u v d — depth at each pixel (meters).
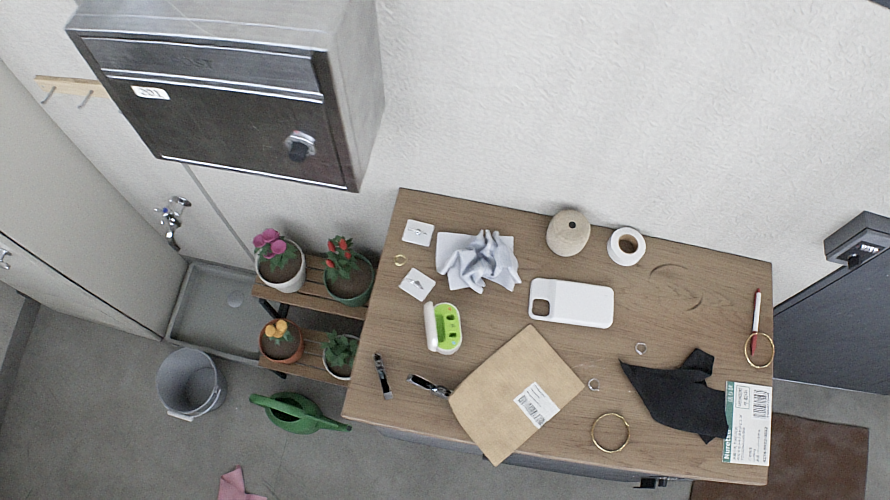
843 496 1.659
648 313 1.015
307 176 0.783
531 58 0.705
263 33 0.535
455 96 0.810
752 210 0.913
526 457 1.233
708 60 0.633
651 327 1.005
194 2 0.553
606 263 1.050
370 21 0.659
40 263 1.136
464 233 1.063
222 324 1.828
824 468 1.700
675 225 1.021
